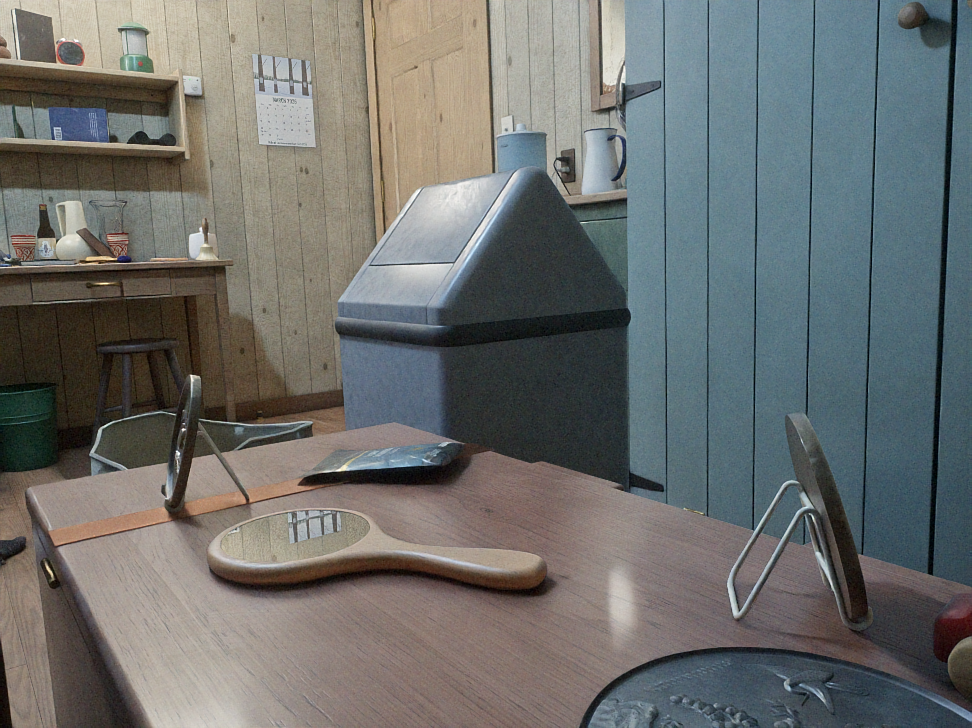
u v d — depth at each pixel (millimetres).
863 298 1278
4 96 2949
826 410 1354
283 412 3714
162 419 1246
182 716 373
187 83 3302
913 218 1200
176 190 3346
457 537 598
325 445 920
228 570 524
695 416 1592
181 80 3120
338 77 3737
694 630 437
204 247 2925
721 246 1493
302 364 3760
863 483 1314
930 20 1149
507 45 2918
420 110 3459
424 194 1329
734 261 1473
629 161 1660
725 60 1440
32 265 2616
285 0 3552
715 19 1448
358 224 3869
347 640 441
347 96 3773
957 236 1152
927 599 464
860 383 1298
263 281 3608
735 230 1464
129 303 3275
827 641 419
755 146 1409
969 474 1175
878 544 1305
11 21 2941
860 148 1254
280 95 3574
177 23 3288
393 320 1151
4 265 2544
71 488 778
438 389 1069
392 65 3611
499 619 460
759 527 485
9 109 2962
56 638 697
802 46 1315
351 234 3854
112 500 732
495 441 1110
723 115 1457
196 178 3390
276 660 422
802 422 432
